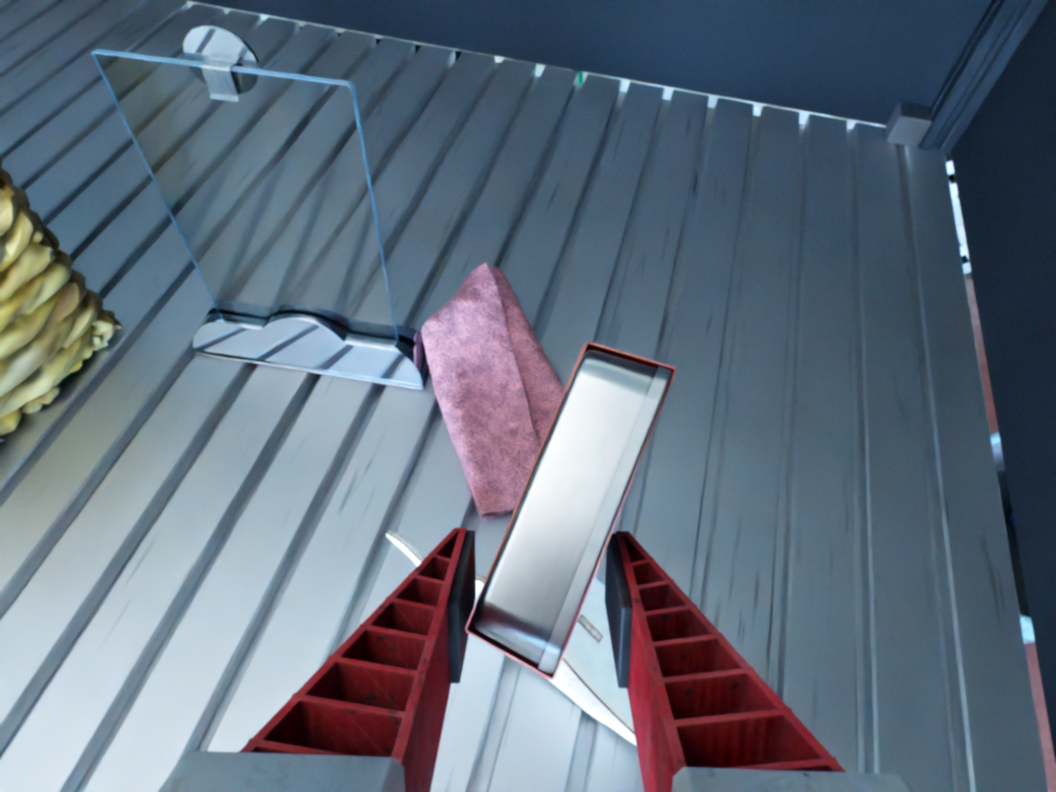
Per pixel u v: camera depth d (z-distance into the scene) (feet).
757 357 1.582
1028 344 1.448
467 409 1.408
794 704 1.137
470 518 1.359
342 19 2.385
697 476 1.389
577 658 0.821
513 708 1.118
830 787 0.256
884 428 1.476
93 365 1.501
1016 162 1.684
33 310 1.316
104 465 1.373
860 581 1.310
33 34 2.319
